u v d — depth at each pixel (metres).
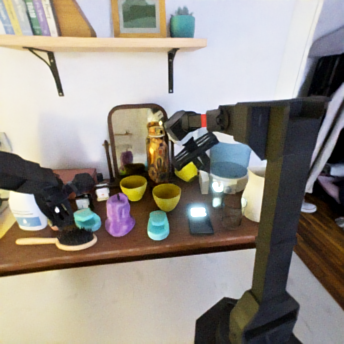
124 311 0.440
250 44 0.784
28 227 0.628
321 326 0.416
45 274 0.523
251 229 0.627
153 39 0.576
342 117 1.687
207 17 0.727
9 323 0.429
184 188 0.846
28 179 0.374
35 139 0.839
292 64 0.848
